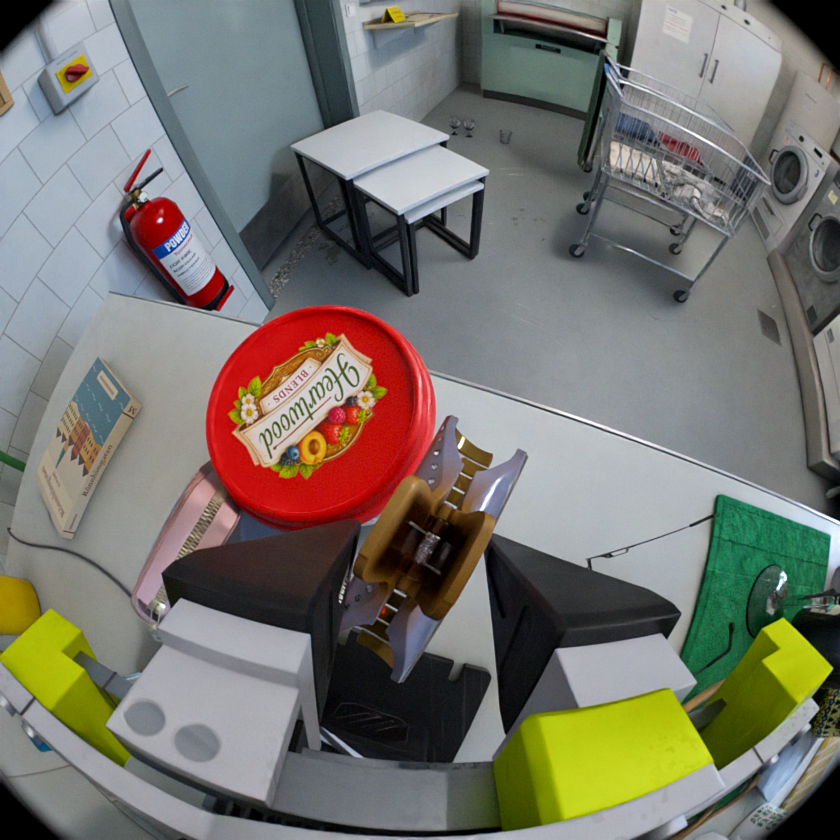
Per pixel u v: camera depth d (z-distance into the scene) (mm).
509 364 1283
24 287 416
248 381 164
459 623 217
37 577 229
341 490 143
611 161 1012
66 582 230
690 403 1179
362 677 198
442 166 1082
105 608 222
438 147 1140
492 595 84
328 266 1516
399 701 190
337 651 205
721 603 192
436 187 1031
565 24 1310
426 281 1443
